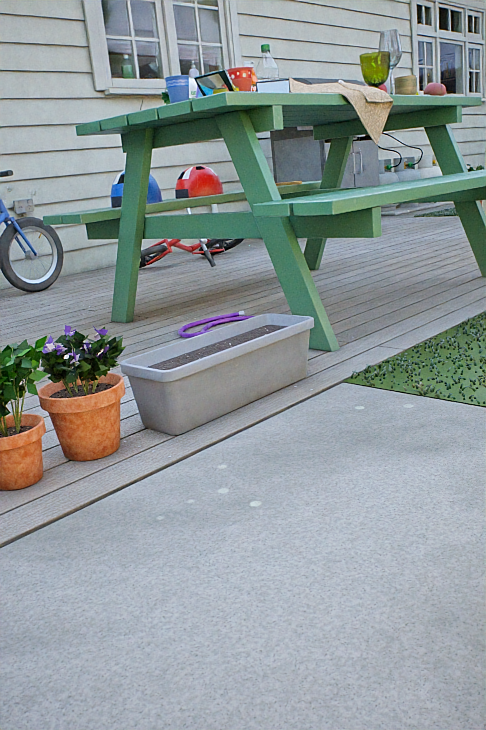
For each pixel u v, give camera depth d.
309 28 5.480
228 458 1.263
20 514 1.125
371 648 0.733
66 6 3.914
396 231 4.714
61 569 0.949
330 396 1.539
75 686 0.720
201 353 1.518
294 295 1.935
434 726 0.622
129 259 2.437
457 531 0.942
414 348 1.846
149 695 0.698
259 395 1.568
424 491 1.064
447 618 0.767
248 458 1.254
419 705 0.649
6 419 1.280
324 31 5.619
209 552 0.955
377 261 3.447
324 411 1.450
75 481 1.238
